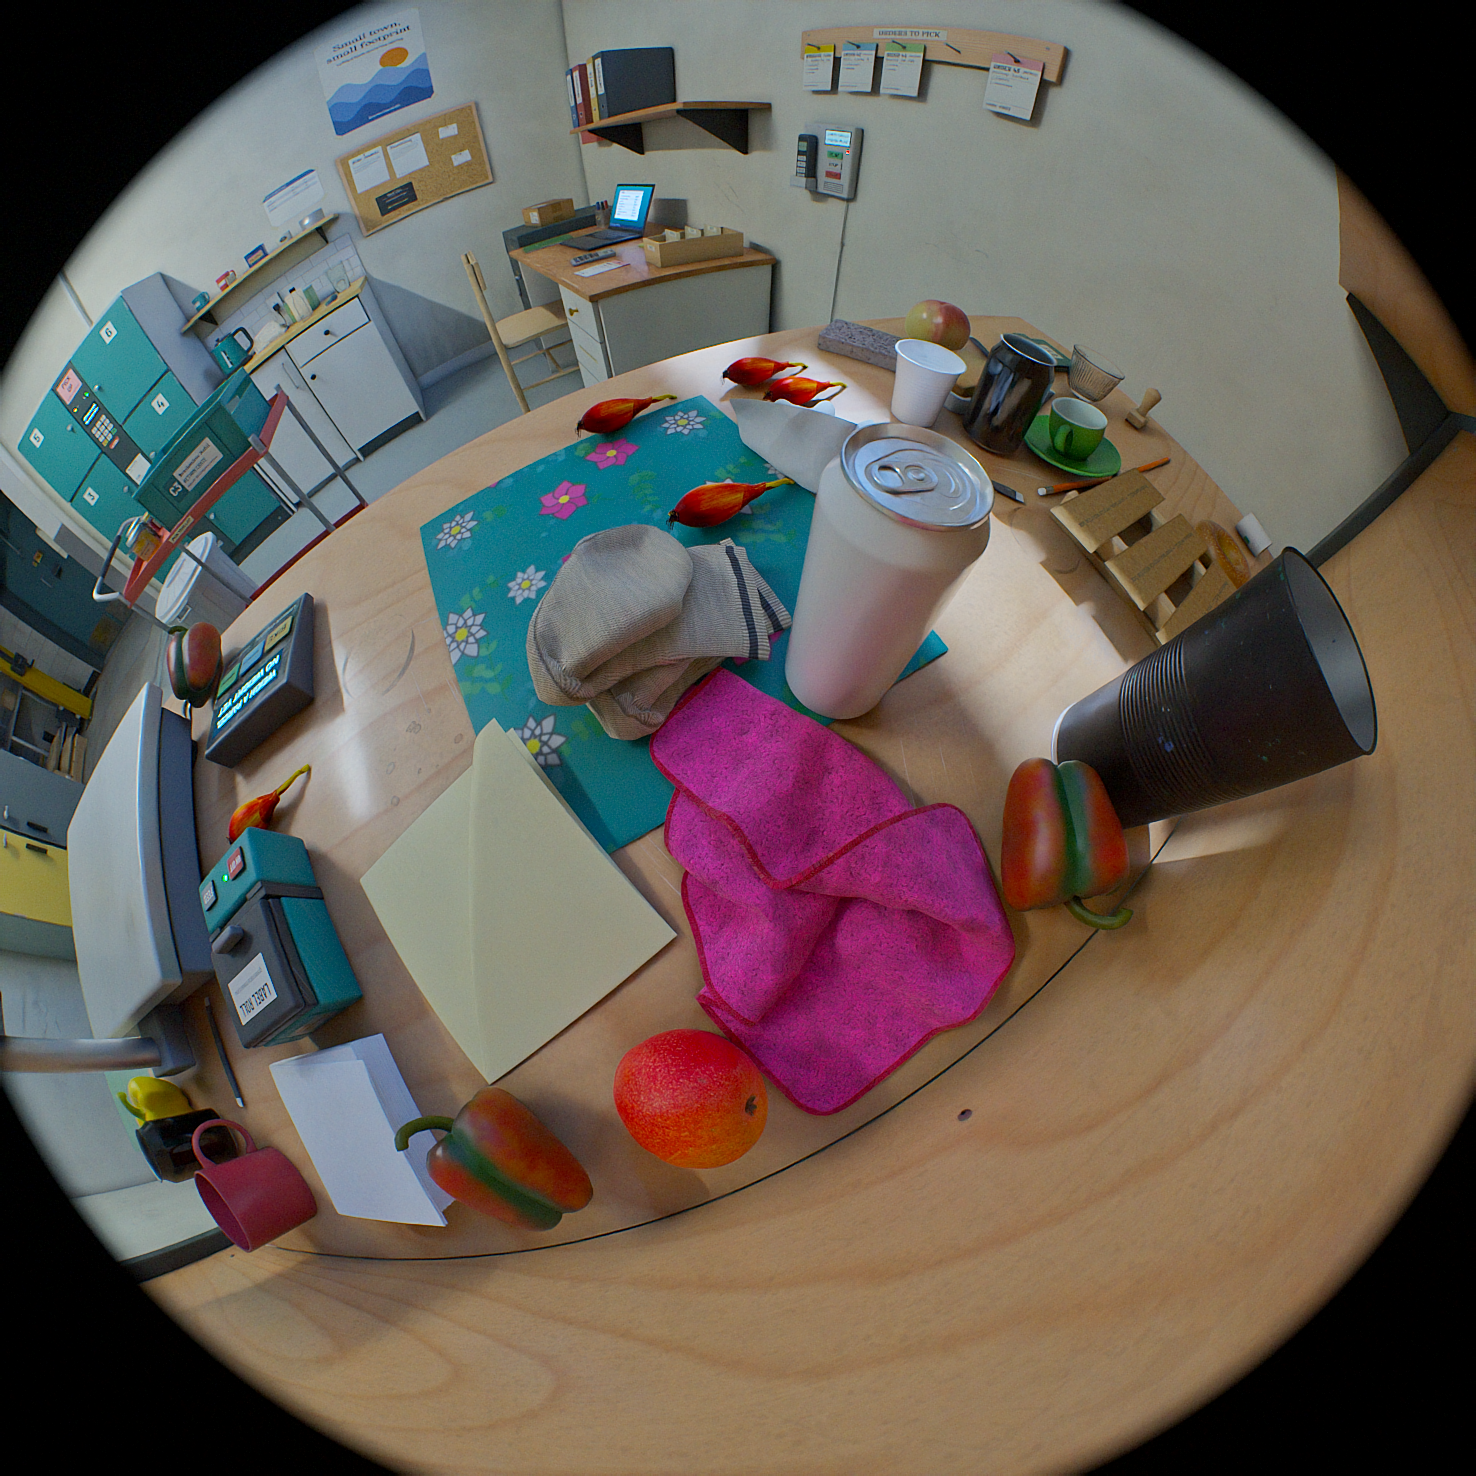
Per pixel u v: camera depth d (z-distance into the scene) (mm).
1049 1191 87
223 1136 125
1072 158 211
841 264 812
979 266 551
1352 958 50
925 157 400
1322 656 112
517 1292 112
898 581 146
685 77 436
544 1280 126
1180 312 302
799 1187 171
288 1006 154
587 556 256
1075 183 253
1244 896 138
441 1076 205
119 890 134
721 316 1084
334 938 221
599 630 229
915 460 141
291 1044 196
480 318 1749
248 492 1293
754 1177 192
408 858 251
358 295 966
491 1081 206
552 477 354
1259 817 169
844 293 885
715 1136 149
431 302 1474
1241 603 122
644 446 364
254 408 609
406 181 722
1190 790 167
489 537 332
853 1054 216
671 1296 106
